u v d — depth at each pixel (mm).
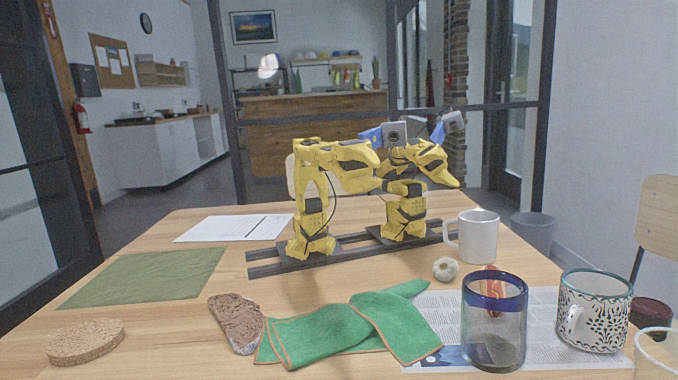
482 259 773
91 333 600
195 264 872
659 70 1605
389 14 2248
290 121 2389
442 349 538
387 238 881
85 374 535
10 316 1843
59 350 562
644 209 1099
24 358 579
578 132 2172
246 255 861
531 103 2433
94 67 4441
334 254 814
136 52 5581
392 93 2370
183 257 916
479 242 763
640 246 1125
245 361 541
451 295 675
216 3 2194
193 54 7893
